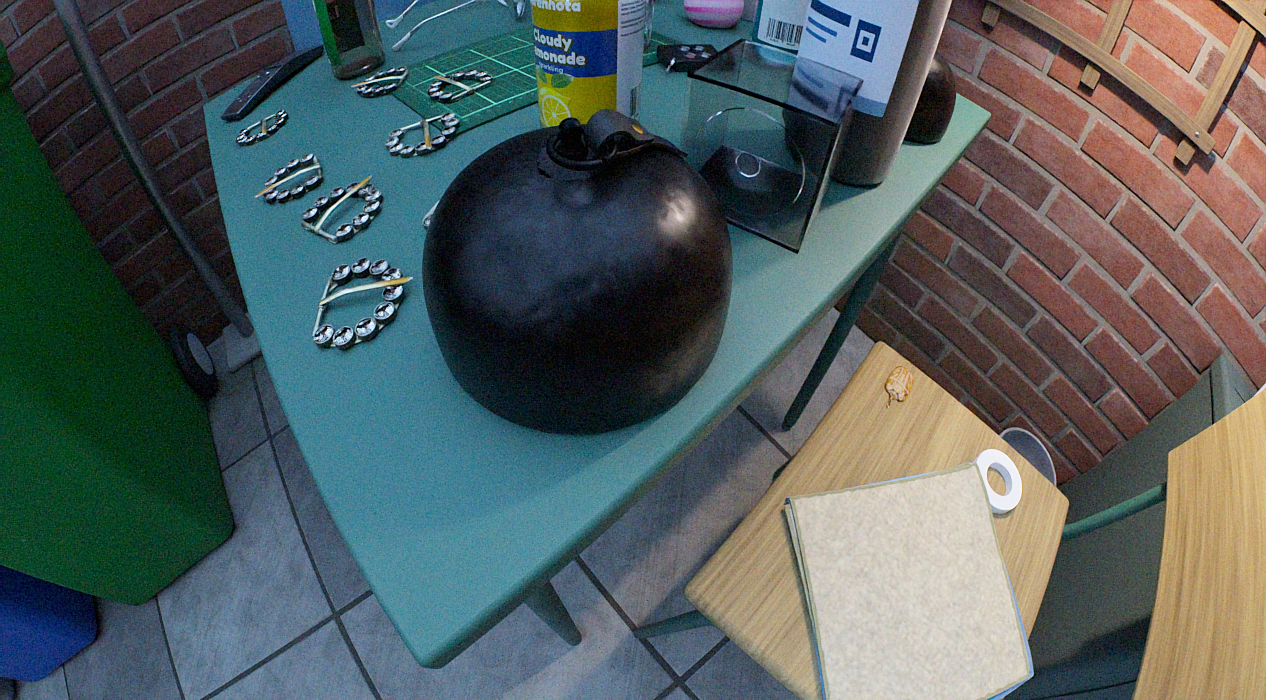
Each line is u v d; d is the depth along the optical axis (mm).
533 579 153
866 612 370
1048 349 733
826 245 250
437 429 183
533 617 777
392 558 152
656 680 718
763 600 390
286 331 210
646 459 178
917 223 883
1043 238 654
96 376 491
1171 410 487
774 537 424
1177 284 445
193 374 889
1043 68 506
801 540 412
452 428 183
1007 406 875
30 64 362
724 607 388
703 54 384
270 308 219
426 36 463
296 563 794
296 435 178
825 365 802
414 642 136
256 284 230
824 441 481
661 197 155
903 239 933
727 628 379
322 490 165
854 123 250
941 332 956
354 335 204
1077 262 614
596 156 160
